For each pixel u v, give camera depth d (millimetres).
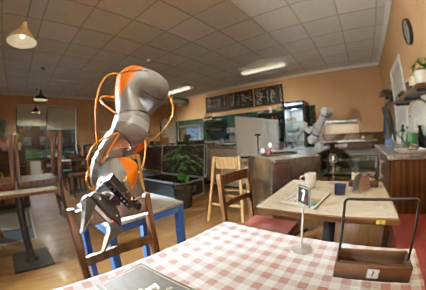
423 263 544
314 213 828
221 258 557
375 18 2312
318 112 5253
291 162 1984
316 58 4280
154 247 874
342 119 4828
